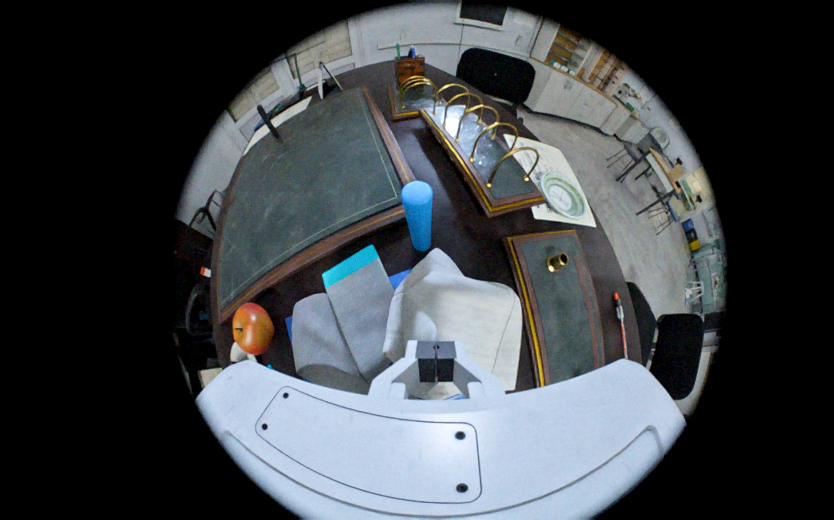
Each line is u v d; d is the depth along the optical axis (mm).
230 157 557
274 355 169
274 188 205
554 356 187
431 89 293
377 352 165
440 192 238
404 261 214
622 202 1347
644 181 1703
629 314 229
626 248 1195
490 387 63
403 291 188
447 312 187
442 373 85
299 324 171
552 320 196
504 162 216
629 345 217
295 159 221
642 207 1437
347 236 200
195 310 235
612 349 212
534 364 193
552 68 743
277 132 229
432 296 183
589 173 1352
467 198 239
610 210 1268
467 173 210
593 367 186
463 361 80
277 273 181
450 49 740
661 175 752
